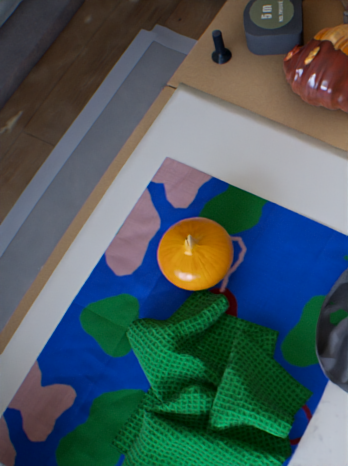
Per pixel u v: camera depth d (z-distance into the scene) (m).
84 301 0.869
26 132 1.805
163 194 0.912
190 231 0.837
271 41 0.953
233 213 0.903
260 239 0.892
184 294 0.871
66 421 0.824
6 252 1.698
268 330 0.847
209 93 0.960
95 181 1.752
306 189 0.914
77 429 0.821
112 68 1.860
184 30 1.897
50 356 0.848
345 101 0.917
